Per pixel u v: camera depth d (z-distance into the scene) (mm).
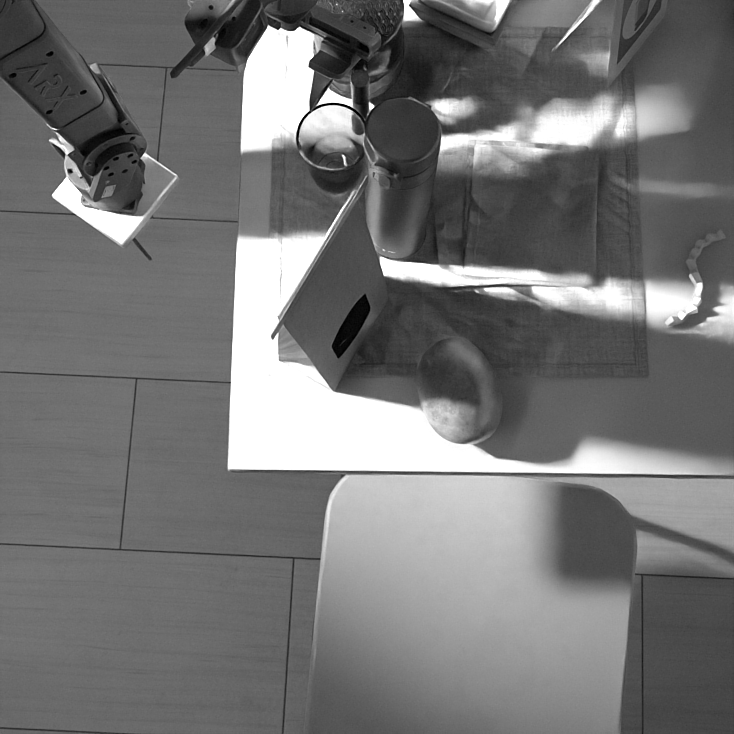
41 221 1671
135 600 1551
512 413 864
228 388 1617
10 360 1624
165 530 1572
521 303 883
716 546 1570
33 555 1564
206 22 650
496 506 1130
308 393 867
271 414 864
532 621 1106
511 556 1119
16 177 1686
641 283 887
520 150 906
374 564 1117
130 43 1735
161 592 1554
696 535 1574
